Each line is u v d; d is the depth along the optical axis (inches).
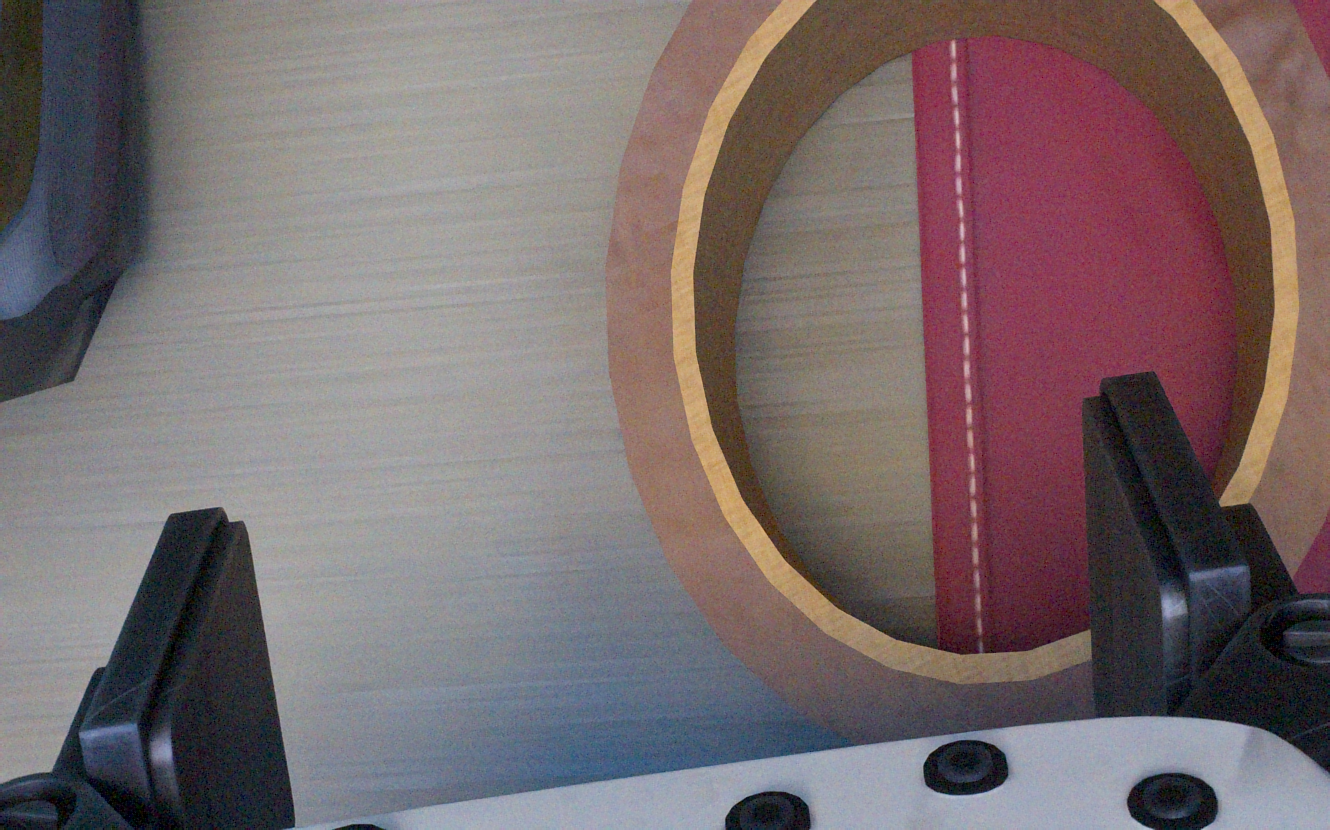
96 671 8.27
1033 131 13.02
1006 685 11.04
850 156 13.20
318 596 13.50
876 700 11.13
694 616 13.15
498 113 13.56
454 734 13.31
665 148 11.50
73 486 13.80
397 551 13.45
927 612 12.94
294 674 13.49
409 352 13.53
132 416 13.77
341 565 13.50
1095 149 12.96
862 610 13.00
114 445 13.77
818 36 11.96
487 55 13.59
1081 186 12.95
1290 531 10.89
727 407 12.44
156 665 7.48
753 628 11.25
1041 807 5.65
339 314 13.62
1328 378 10.91
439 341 13.51
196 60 13.88
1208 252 12.81
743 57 11.48
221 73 13.85
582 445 13.32
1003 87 13.06
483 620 13.34
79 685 13.70
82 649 13.71
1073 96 13.00
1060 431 12.87
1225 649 6.85
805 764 6.06
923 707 11.09
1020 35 12.97
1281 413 10.93
